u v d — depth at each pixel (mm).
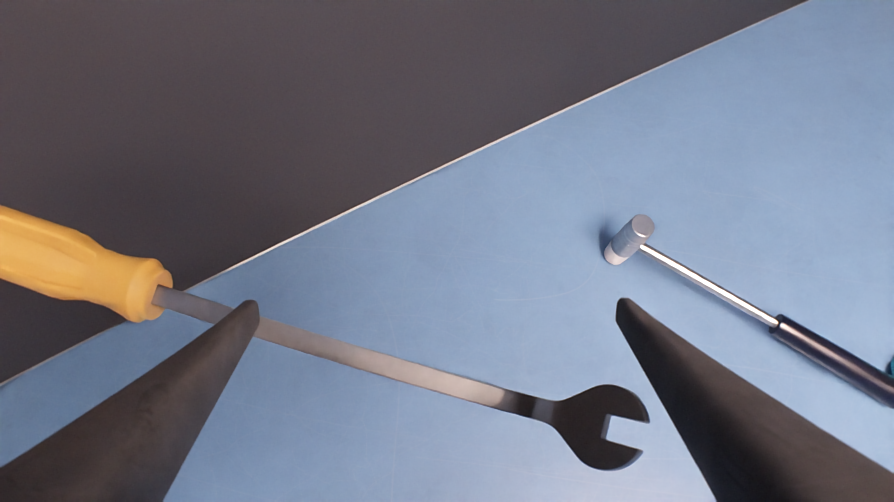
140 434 87
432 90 421
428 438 418
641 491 405
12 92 247
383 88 391
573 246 488
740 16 581
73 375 426
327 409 424
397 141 450
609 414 129
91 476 74
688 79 573
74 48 248
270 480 401
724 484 88
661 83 569
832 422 428
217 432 414
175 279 441
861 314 469
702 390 100
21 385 421
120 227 361
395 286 468
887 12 642
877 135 555
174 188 361
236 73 314
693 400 101
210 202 391
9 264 150
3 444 400
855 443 421
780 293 475
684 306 468
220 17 280
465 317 458
